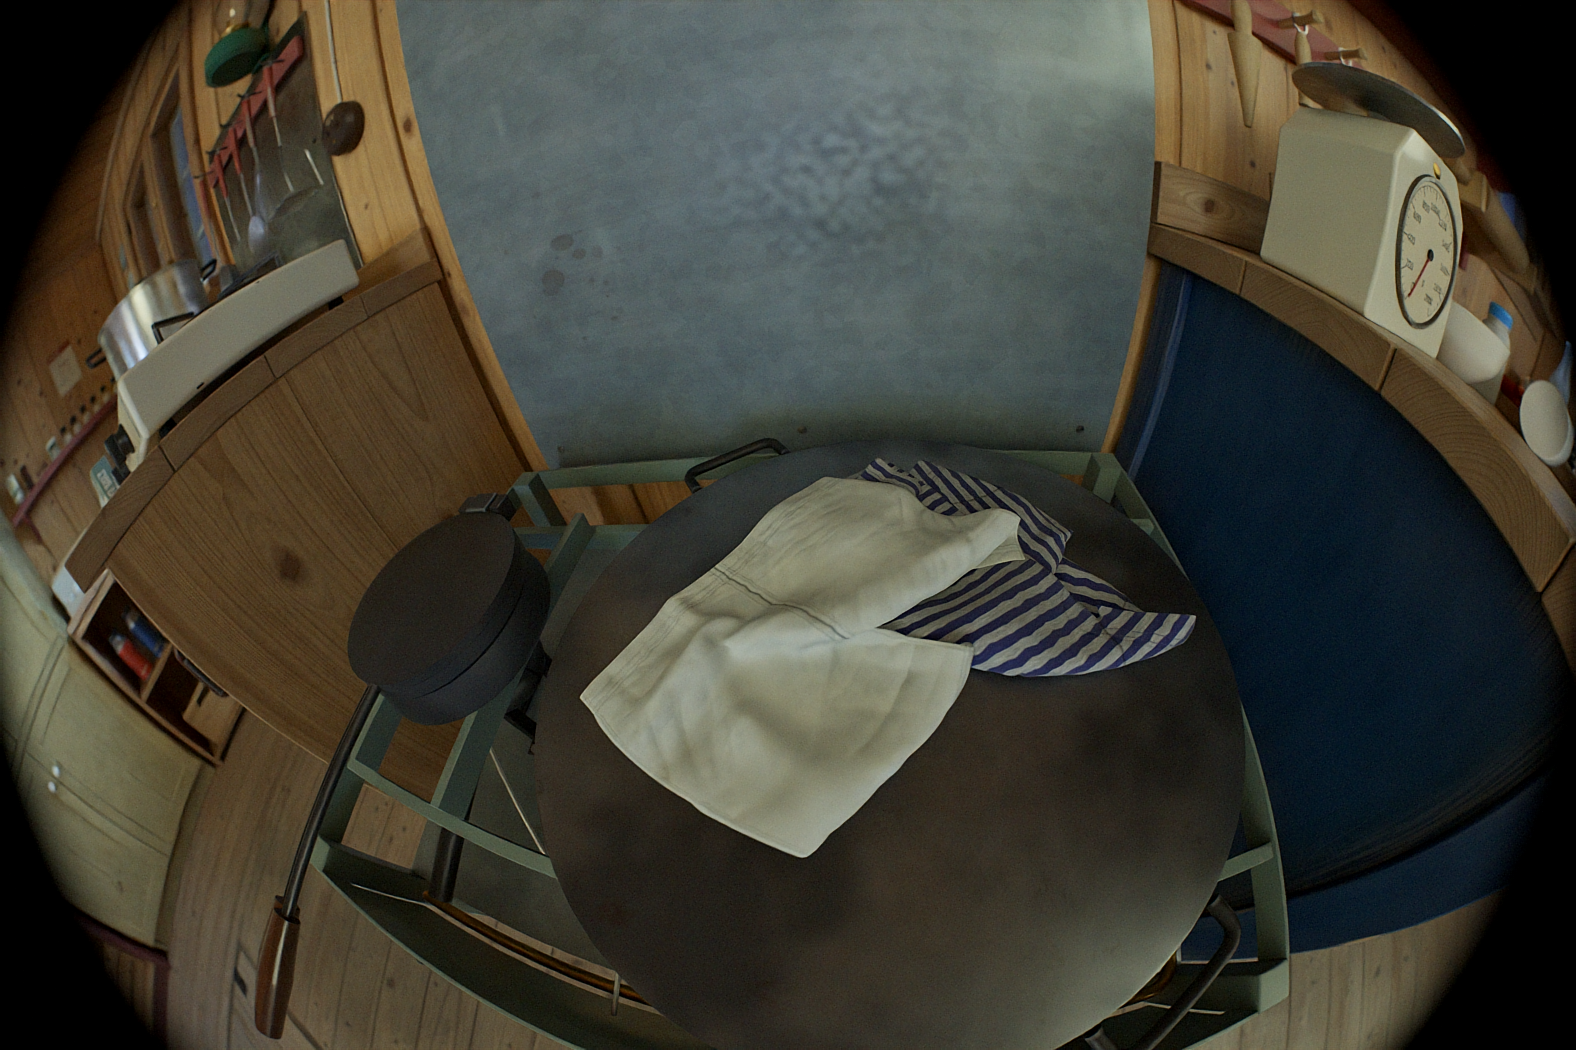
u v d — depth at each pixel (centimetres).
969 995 11.5
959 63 22.8
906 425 50.7
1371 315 9.9
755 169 32.8
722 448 56.3
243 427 20.5
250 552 22.0
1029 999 10.6
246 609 21.2
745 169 32.9
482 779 35.8
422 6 14.2
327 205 31.9
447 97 24.3
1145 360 39.0
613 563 33.7
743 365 47.9
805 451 41.1
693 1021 11.9
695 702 23.7
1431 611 6.7
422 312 41.0
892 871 16.6
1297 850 12.9
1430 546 7.1
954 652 22.1
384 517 39.0
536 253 39.3
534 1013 13.9
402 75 21.8
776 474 39.1
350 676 32.6
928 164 30.5
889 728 21.2
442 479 47.9
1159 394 38.0
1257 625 24.2
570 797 20.6
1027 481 34.3
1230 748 15.7
